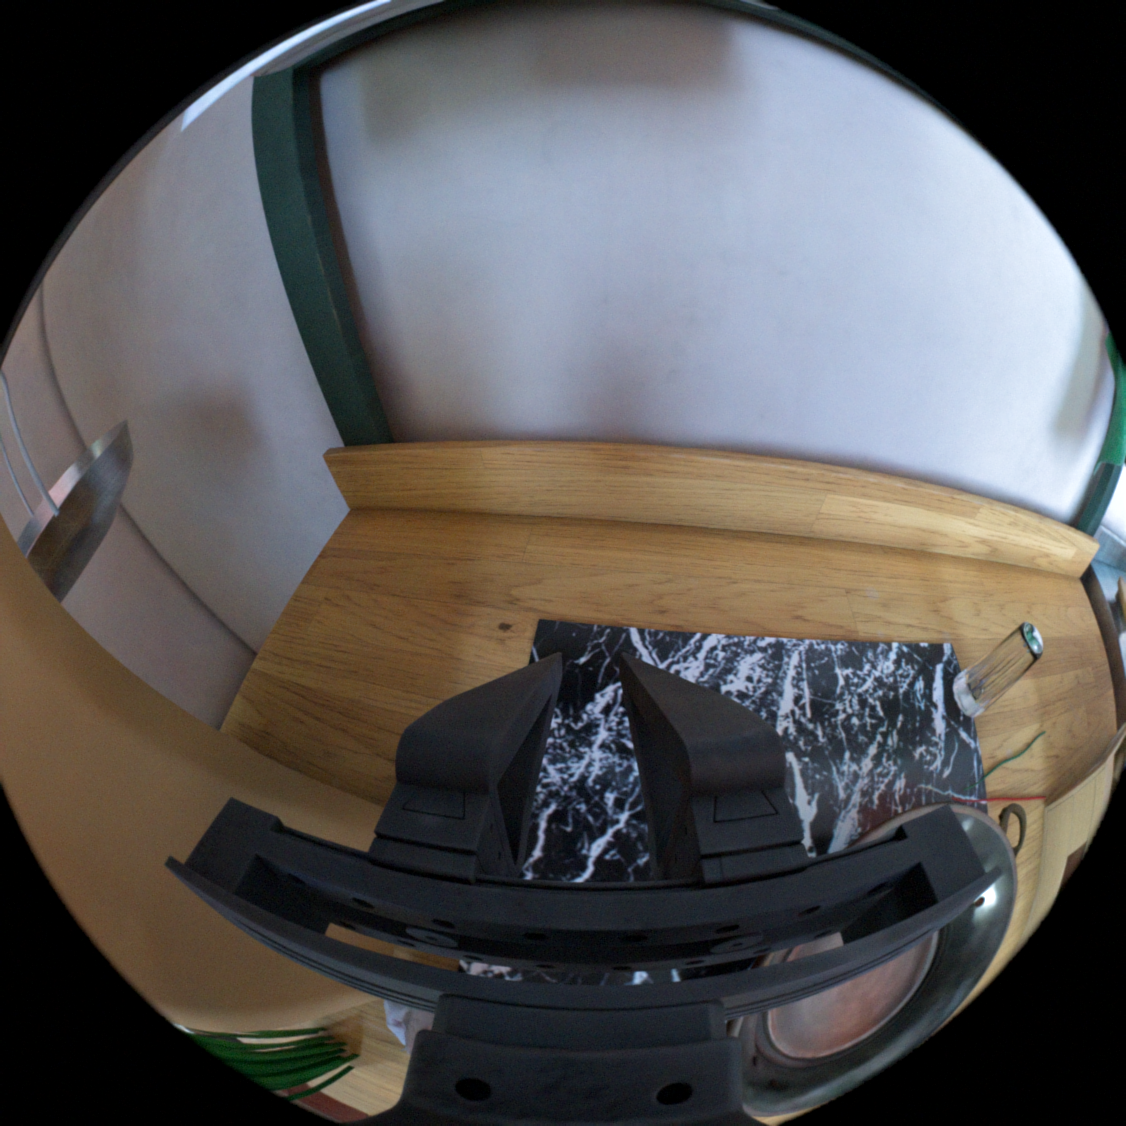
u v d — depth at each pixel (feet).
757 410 0.935
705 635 0.825
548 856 0.559
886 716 0.635
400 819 0.192
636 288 0.768
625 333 0.858
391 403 1.106
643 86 0.383
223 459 1.390
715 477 0.924
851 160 0.376
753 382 0.880
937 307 0.551
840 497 0.877
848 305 0.656
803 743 0.637
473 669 0.821
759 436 0.991
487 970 0.421
